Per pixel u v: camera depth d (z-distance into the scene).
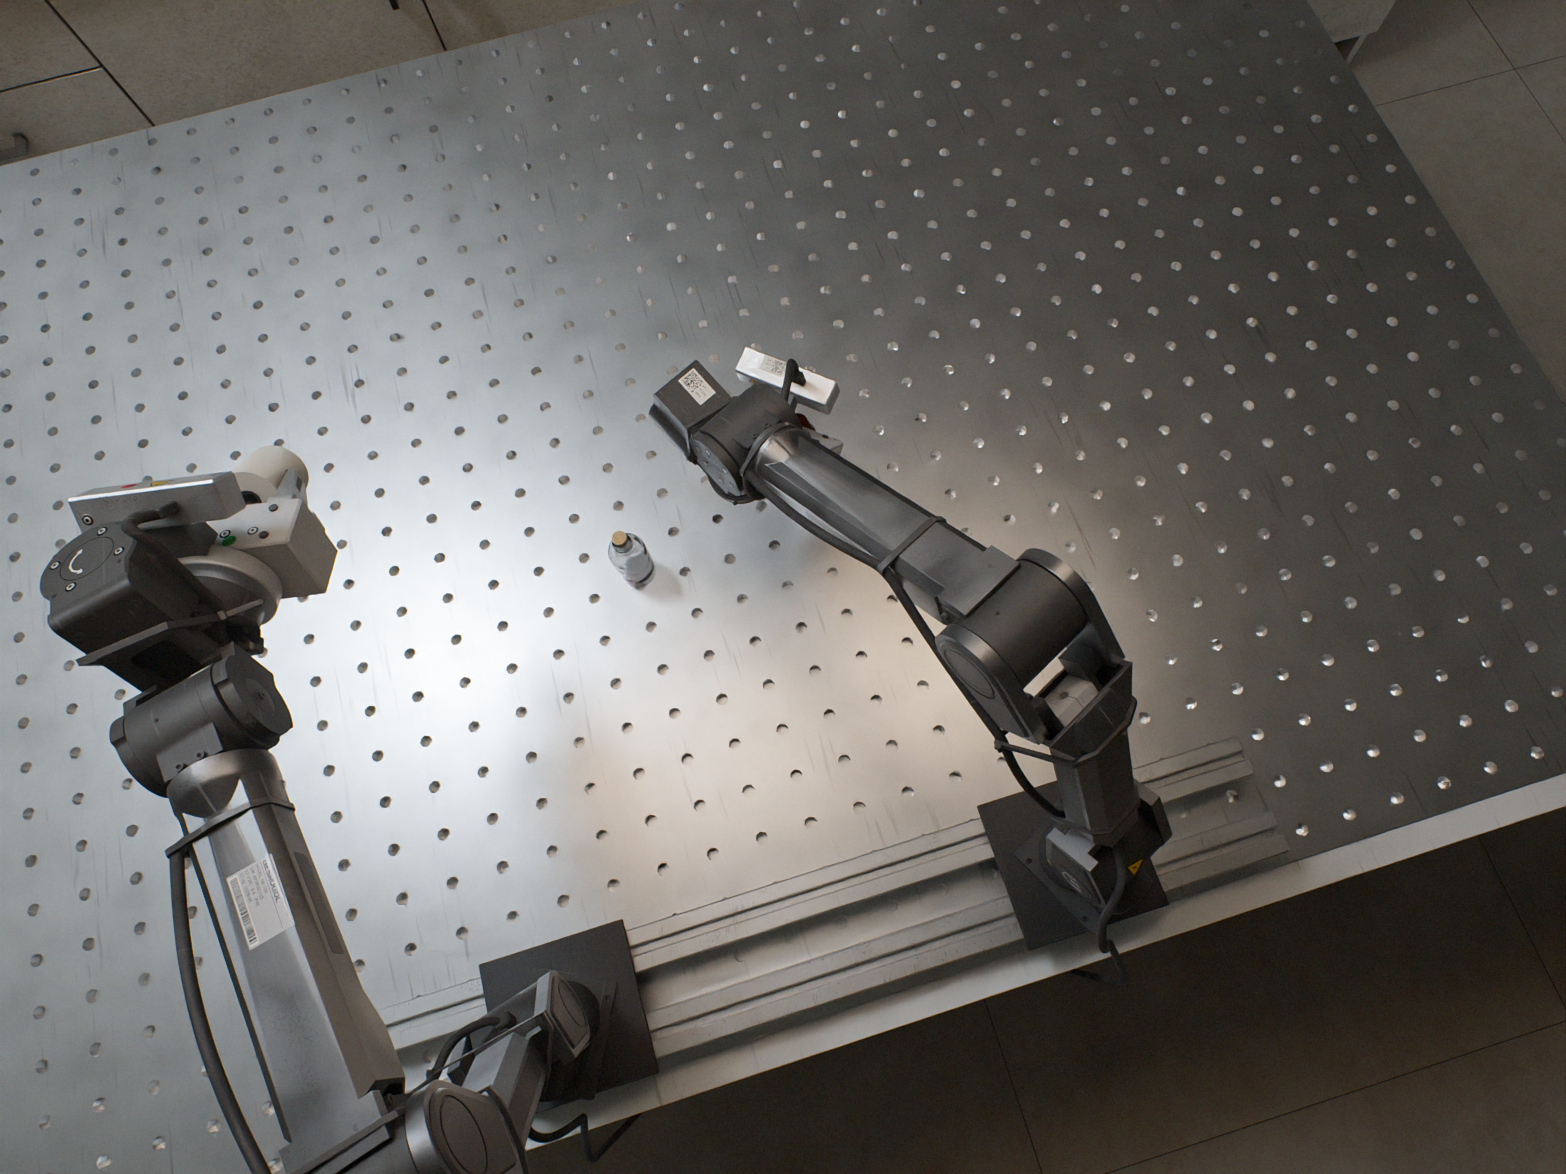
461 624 1.024
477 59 1.265
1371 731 0.961
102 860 0.959
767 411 0.709
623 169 1.203
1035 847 0.887
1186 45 1.237
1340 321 1.106
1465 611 0.996
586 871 0.942
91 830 0.968
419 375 1.120
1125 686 0.590
